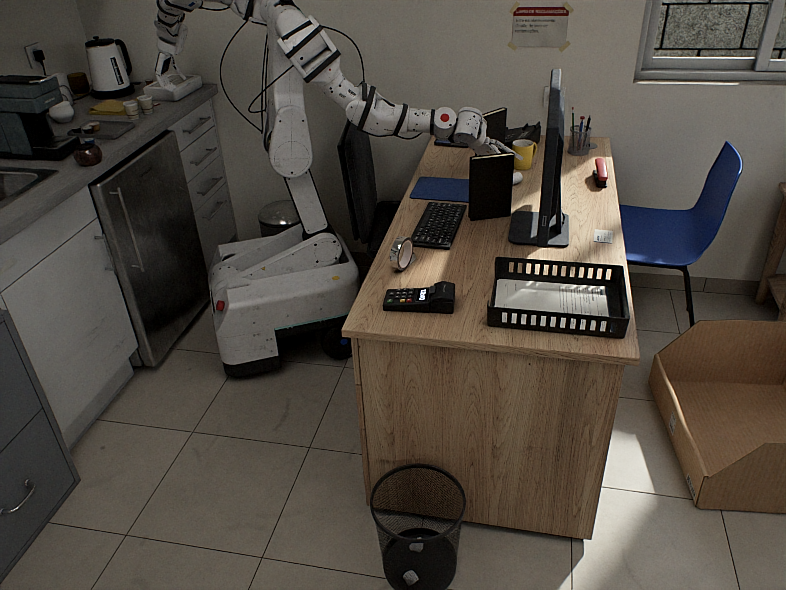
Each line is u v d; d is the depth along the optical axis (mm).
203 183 3078
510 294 1829
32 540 2094
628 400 2525
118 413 2573
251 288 2577
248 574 1972
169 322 2811
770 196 2807
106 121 2607
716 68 2679
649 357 2731
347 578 1948
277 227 3051
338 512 2144
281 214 3097
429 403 1825
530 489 1926
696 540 2012
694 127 2718
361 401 1876
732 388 2546
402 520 2018
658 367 2463
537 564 1963
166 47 2631
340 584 1933
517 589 1900
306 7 2778
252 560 2011
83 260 2305
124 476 2307
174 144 2735
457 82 2816
